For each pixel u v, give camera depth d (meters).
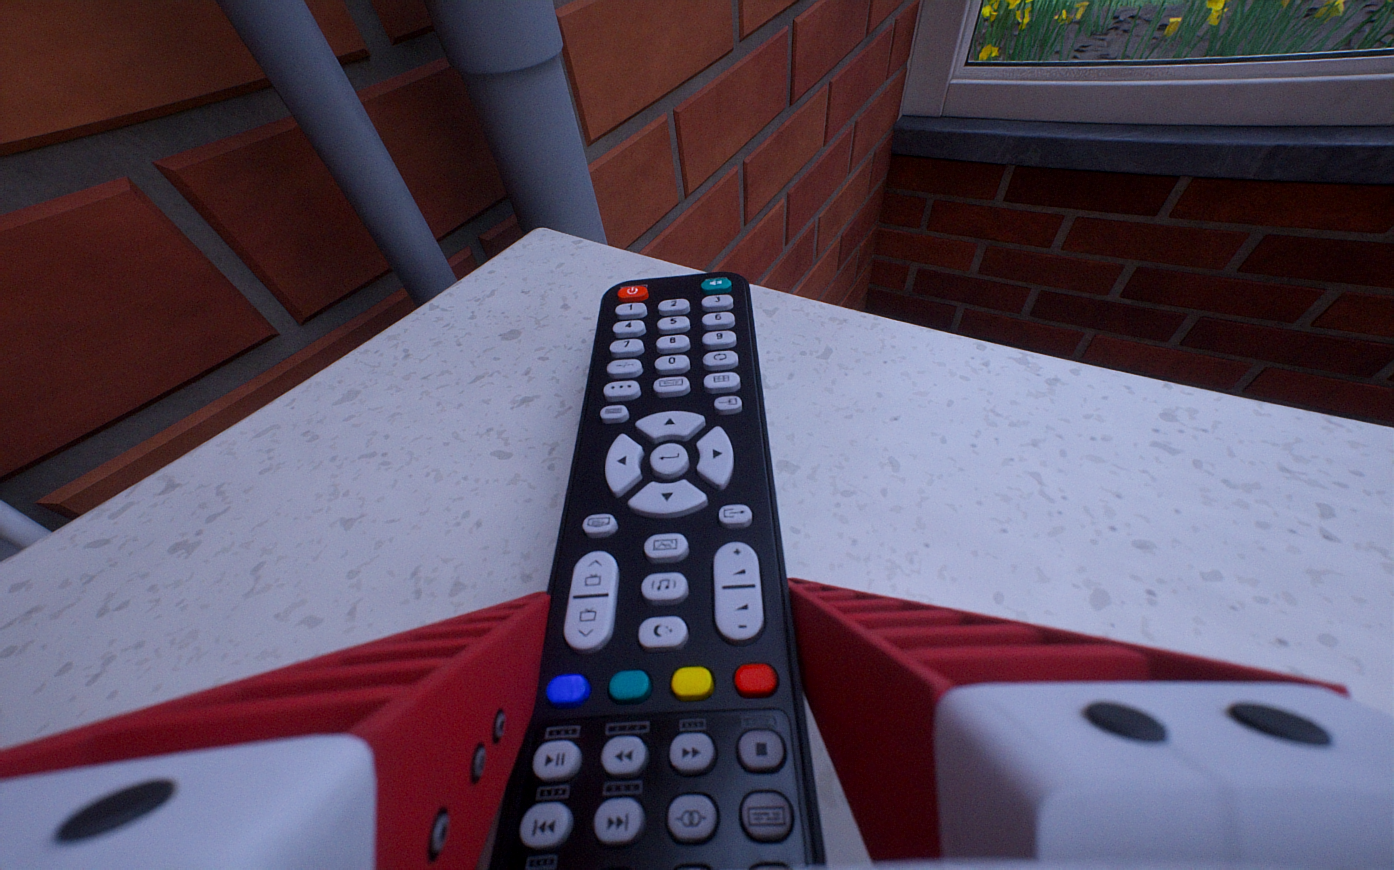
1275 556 0.120
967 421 0.151
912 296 1.069
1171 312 0.869
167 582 0.144
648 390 0.142
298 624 0.132
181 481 0.166
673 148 0.429
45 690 0.129
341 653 0.072
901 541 0.129
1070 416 0.148
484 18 0.218
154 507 0.161
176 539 0.152
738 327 0.155
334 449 0.169
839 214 0.800
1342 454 0.134
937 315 1.064
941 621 0.076
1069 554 0.123
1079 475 0.136
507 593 0.131
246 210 0.223
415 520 0.148
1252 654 0.108
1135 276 0.857
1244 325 0.836
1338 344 0.804
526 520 0.144
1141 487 0.132
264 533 0.151
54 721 0.125
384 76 0.249
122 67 0.190
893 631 0.068
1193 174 0.744
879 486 0.140
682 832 0.079
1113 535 0.125
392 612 0.131
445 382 0.185
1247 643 0.109
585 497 0.121
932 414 0.154
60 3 0.179
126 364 0.212
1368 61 0.671
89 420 0.210
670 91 0.403
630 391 0.140
